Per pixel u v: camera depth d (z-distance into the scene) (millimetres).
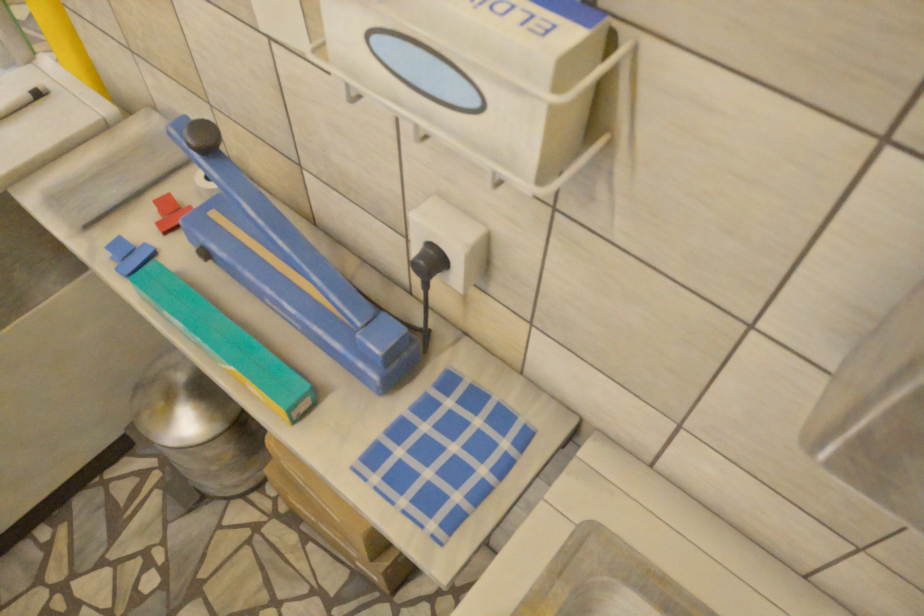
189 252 981
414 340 832
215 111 986
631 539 760
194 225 929
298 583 1551
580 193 574
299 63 741
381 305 934
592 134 521
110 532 1608
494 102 461
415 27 444
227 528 1619
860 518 609
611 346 696
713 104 434
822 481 611
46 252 1194
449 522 765
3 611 1505
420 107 519
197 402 1383
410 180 747
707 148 459
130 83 1154
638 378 702
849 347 490
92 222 1003
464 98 478
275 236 786
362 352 814
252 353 834
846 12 348
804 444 425
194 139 751
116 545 1590
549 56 404
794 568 742
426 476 795
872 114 372
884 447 352
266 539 1606
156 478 1684
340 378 868
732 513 754
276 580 1553
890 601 662
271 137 916
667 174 497
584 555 746
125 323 1440
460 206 713
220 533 1611
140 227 1006
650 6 418
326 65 546
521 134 463
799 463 616
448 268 739
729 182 465
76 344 1366
